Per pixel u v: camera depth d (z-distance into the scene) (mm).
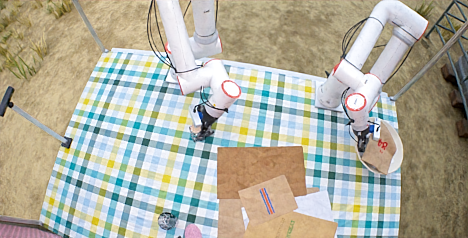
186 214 986
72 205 970
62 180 1020
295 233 950
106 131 1141
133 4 2710
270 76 1286
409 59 2423
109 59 1337
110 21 2586
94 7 2732
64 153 1081
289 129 1159
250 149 1114
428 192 1747
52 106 2088
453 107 2153
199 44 1082
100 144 1110
